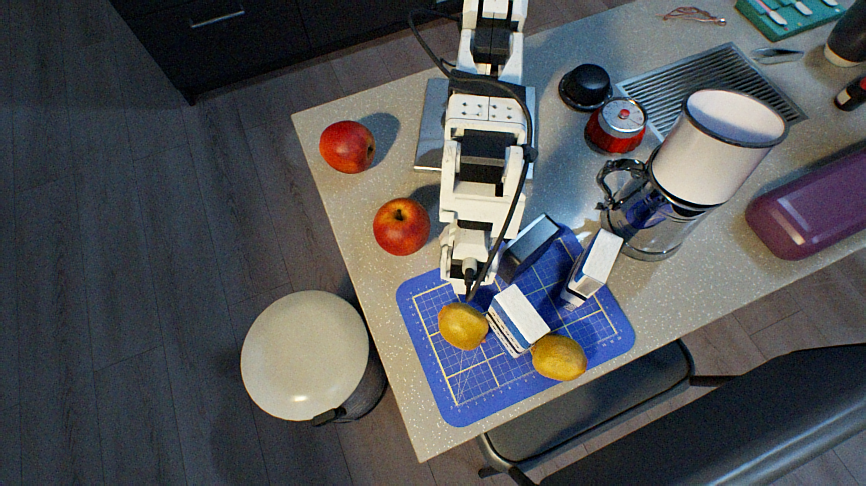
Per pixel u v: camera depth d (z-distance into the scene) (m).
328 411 0.802
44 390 1.199
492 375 0.472
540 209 0.561
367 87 1.647
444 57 1.708
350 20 1.557
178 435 1.148
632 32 0.693
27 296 1.313
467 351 0.483
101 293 1.315
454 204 0.301
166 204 1.443
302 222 1.409
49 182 1.484
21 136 1.568
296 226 1.403
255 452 1.128
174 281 1.329
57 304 1.302
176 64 1.434
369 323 0.501
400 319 0.502
